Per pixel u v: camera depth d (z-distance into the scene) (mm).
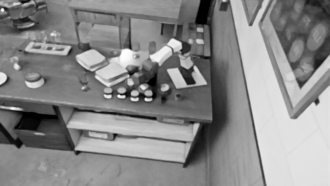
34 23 3737
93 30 2957
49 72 1684
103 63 1748
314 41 810
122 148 2172
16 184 1998
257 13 1471
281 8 1114
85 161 2195
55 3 4336
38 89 1559
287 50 990
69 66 1748
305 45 861
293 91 892
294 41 944
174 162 2249
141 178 2123
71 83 1624
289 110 876
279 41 1079
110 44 2772
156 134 1864
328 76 692
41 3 3772
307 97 778
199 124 1646
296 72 893
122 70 1663
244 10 1694
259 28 1330
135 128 1888
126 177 2118
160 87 1576
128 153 2140
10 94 1509
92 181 2068
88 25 3888
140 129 1886
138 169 2181
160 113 1499
